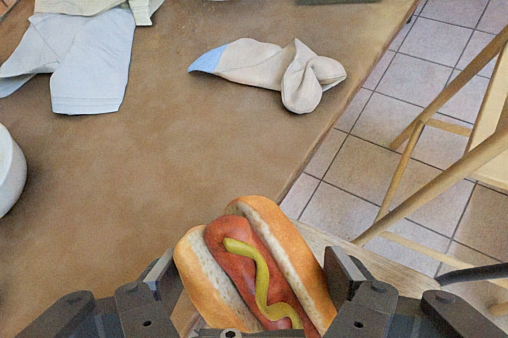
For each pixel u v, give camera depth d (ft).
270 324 0.407
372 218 3.282
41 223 1.000
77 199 1.012
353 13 1.121
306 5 1.173
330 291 0.420
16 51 1.265
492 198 3.164
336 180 3.505
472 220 3.116
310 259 0.424
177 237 0.906
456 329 0.241
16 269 0.952
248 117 1.025
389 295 0.294
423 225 3.178
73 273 0.917
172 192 0.965
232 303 0.391
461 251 3.026
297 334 0.251
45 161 1.093
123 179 1.012
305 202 3.466
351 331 0.220
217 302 0.381
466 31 3.974
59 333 0.258
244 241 0.368
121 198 0.986
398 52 4.030
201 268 0.377
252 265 0.376
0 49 1.373
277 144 0.969
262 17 1.187
